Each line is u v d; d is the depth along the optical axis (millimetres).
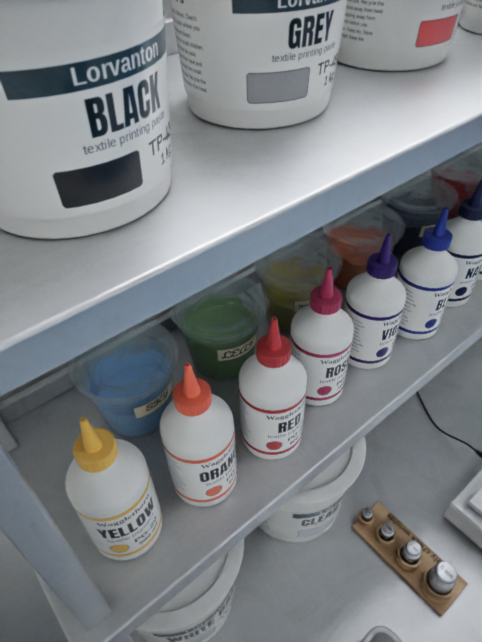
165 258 247
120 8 203
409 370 654
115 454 411
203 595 647
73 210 247
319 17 312
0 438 561
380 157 319
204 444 450
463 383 1136
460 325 712
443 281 618
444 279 617
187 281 258
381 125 356
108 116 224
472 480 896
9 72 196
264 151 331
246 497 532
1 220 260
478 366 1172
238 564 673
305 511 779
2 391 219
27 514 302
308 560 865
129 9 207
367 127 354
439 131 346
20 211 247
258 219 271
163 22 238
